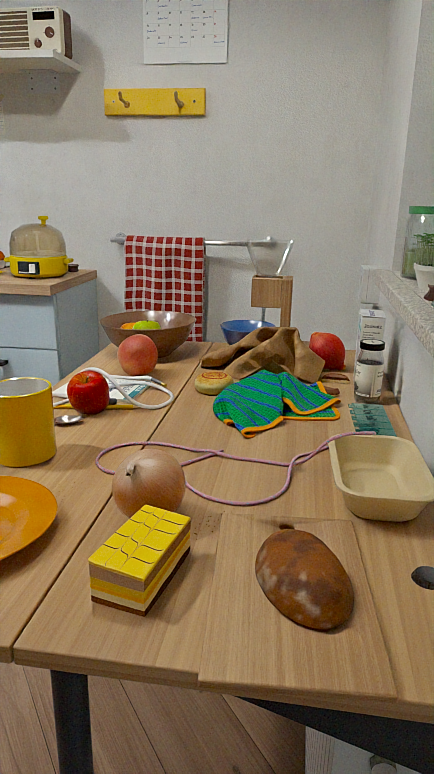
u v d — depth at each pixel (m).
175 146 1.712
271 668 0.417
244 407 0.900
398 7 1.337
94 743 1.204
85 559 0.551
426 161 1.102
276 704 0.482
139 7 1.613
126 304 1.799
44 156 1.780
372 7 1.528
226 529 0.590
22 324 1.595
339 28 1.554
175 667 0.427
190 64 1.638
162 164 1.733
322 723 0.480
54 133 1.754
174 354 1.272
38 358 1.620
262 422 0.874
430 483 0.626
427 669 0.429
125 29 1.635
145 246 1.737
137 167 1.747
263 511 0.641
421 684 0.416
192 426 0.873
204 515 0.630
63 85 1.707
